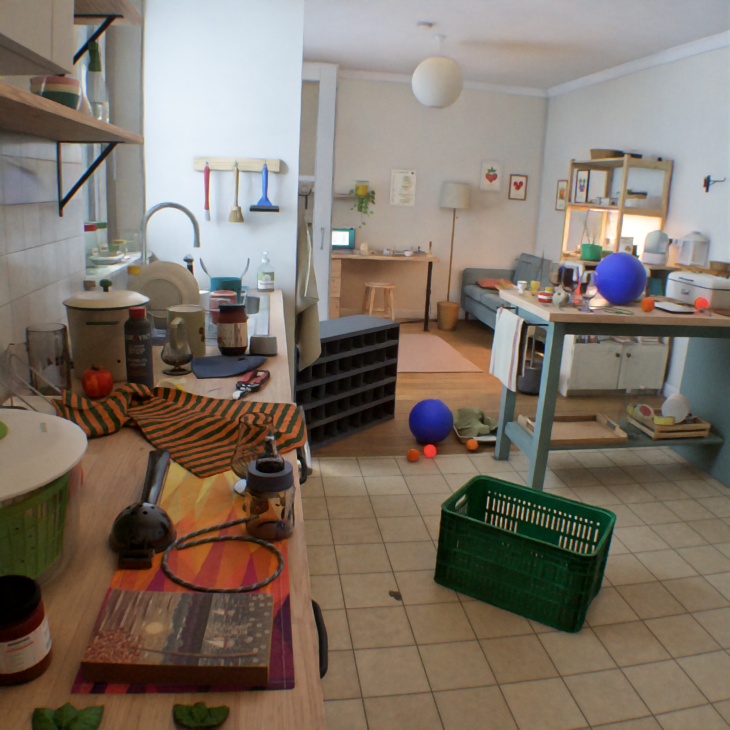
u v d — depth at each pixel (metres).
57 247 1.474
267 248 2.617
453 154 6.442
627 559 2.336
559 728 1.521
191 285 1.708
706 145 3.955
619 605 2.049
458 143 6.418
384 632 1.892
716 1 3.079
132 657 0.513
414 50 5.028
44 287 1.392
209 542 0.745
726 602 2.054
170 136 2.428
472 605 2.042
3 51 0.494
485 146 6.469
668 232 4.431
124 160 2.406
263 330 1.880
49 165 1.388
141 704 0.488
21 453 0.594
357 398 3.503
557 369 2.656
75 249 1.619
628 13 3.517
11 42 0.466
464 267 6.802
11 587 0.505
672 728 1.507
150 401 1.180
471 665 1.758
